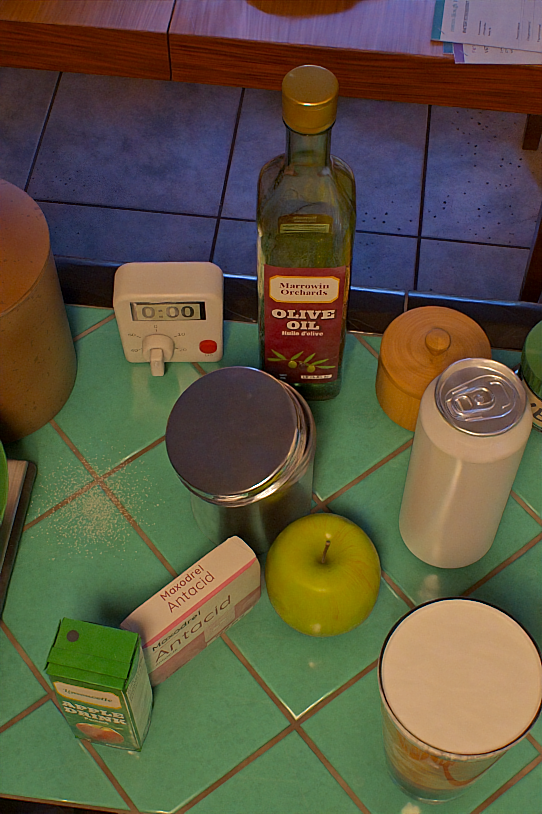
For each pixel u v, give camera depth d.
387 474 0.902
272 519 0.828
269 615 0.846
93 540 0.875
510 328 0.961
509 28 1.373
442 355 0.892
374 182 2.250
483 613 0.690
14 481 0.872
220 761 0.795
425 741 0.652
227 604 0.806
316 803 0.781
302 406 0.827
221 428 0.793
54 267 0.845
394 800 0.782
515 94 1.386
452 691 0.667
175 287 0.883
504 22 1.378
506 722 0.658
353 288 0.980
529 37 1.365
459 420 0.730
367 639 0.837
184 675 0.824
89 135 2.308
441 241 2.180
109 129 2.316
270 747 0.801
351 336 0.964
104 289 0.981
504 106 1.403
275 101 2.353
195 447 0.793
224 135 2.308
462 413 0.731
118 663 0.704
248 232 2.190
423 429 0.746
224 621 0.823
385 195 2.234
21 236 0.818
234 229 2.194
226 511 0.819
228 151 2.288
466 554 0.840
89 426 0.922
